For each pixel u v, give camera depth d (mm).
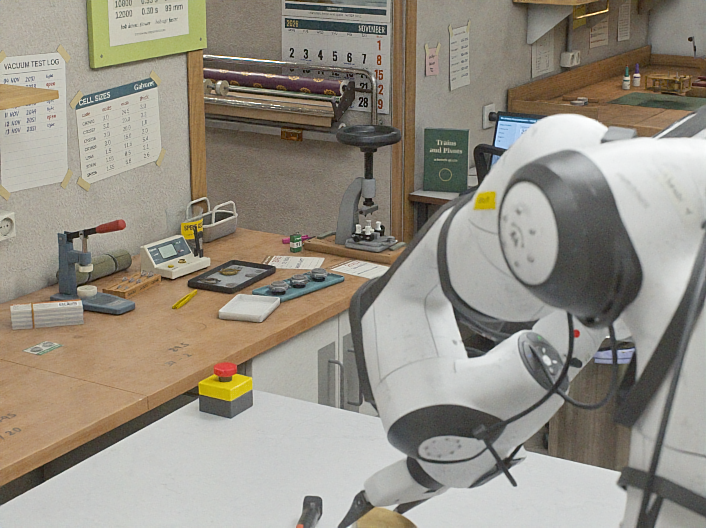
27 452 2270
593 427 3525
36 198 3098
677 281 875
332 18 4539
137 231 3424
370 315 1293
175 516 1986
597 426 3522
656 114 5174
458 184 4618
